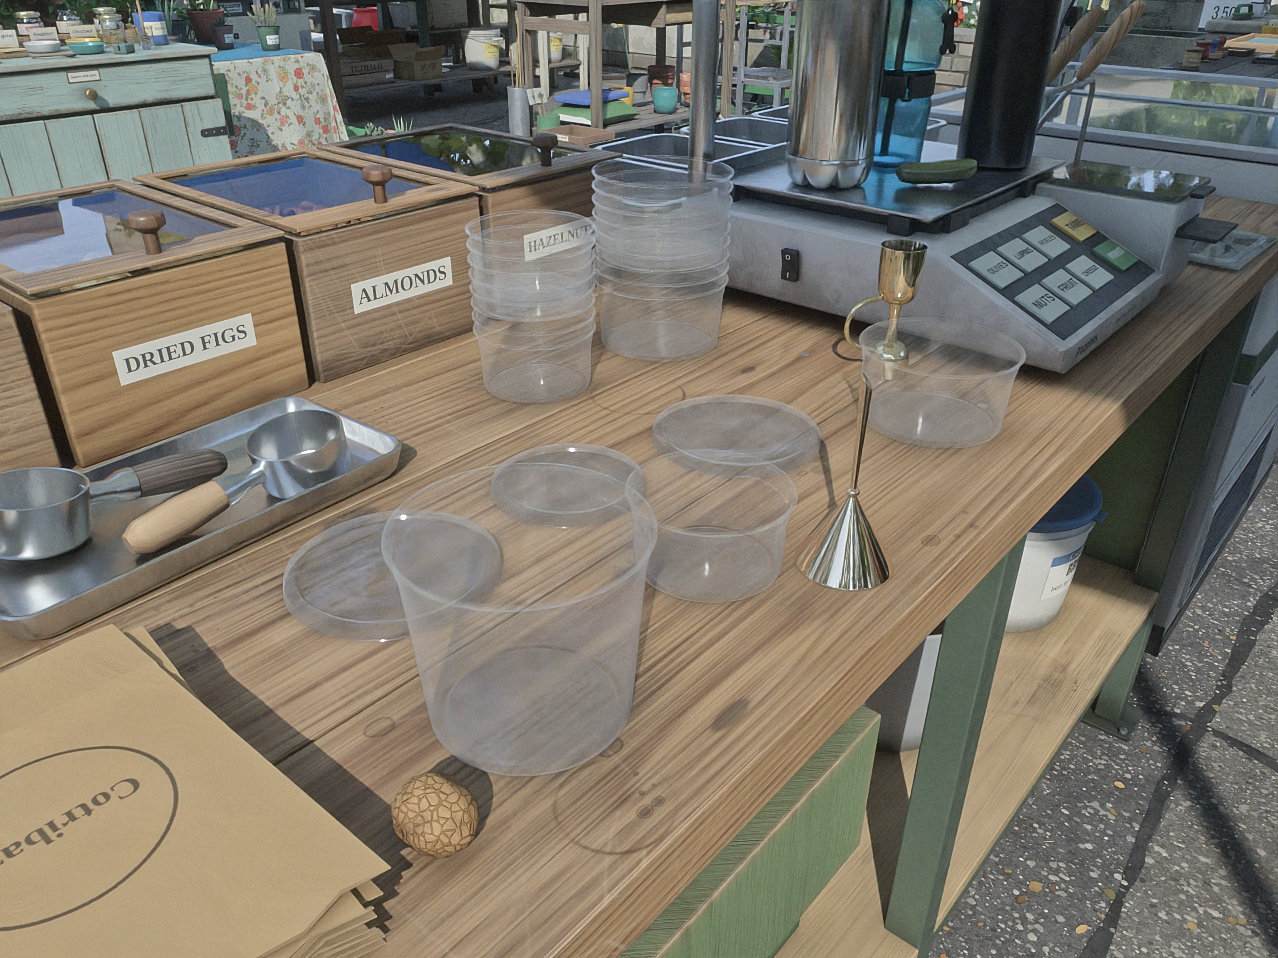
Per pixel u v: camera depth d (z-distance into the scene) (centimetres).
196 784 38.1
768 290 92.3
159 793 37.7
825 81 85.4
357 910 33.8
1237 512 193.3
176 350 68.4
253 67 357.9
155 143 288.9
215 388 71.6
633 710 46.3
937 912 101.4
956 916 135.9
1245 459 175.7
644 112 577.8
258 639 50.7
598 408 75.0
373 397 76.4
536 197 89.6
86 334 63.6
